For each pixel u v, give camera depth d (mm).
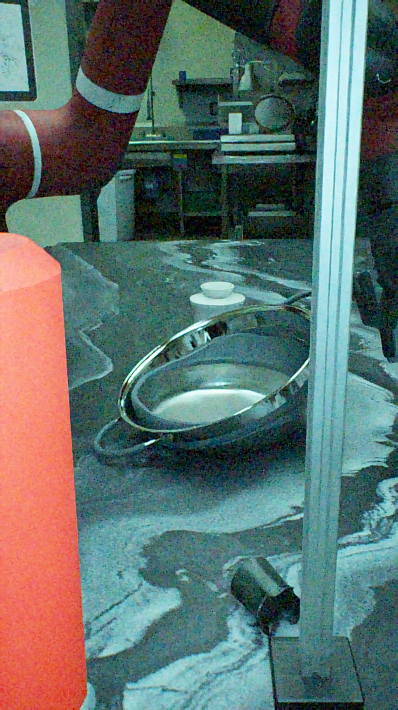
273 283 1624
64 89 2568
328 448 408
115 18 935
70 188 1081
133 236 6697
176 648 506
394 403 931
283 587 513
